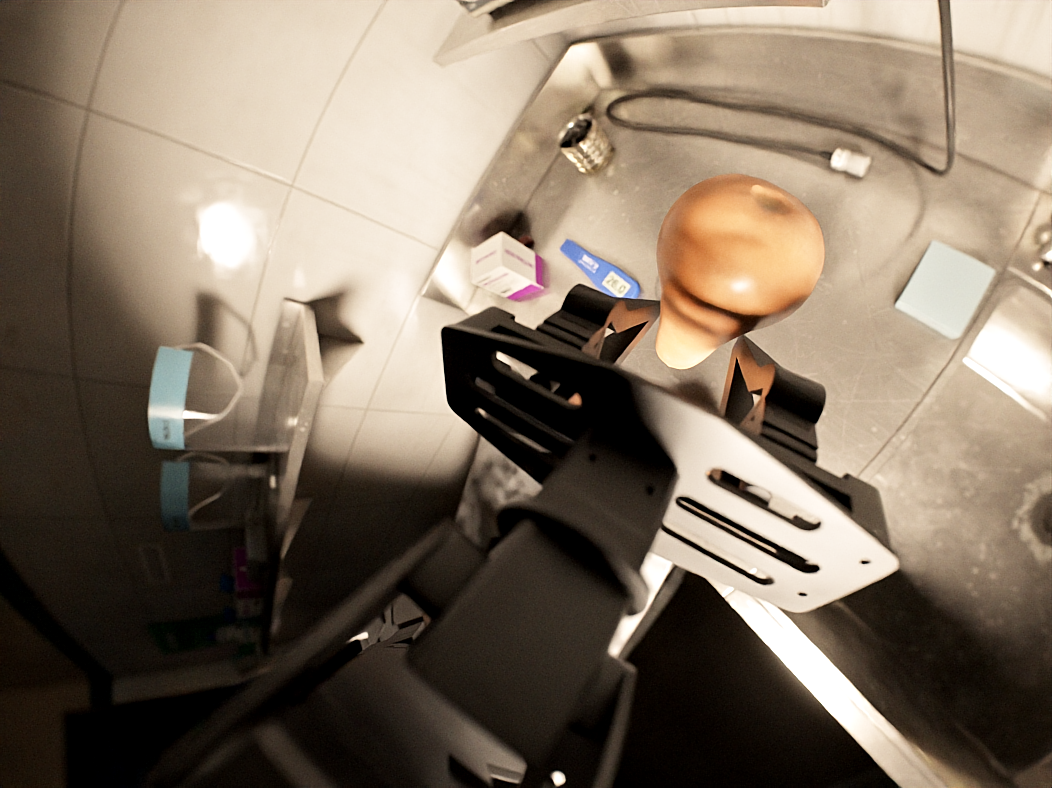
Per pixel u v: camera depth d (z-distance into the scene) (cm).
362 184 46.9
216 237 37.9
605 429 8.5
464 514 73.5
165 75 22.1
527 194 64.3
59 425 32.0
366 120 41.0
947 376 20.8
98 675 60.1
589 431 8.5
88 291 28.5
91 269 27.6
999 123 13.3
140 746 177.2
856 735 18.1
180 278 37.3
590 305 11.6
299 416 40.1
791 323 32.0
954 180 20.0
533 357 8.8
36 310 23.8
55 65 12.8
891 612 30.6
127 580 54.8
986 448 26.5
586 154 50.0
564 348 10.3
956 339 20.4
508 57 45.2
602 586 5.4
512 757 6.9
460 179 56.0
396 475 99.5
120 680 66.7
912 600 29.1
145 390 41.3
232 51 25.3
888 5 13.9
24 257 20.1
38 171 17.2
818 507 5.8
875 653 27.5
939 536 28.8
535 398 9.6
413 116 44.4
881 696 20.1
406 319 68.5
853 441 26.3
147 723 223.3
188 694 82.5
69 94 15.7
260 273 45.2
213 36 22.8
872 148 26.0
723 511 7.4
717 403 36.6
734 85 35.7
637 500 6.8
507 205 63.5
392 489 102.8
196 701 317.9
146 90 21.7
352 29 31.5
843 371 27.8
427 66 40.2
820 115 30.0
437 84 42.9
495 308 12.0
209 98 27.1
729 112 38.5
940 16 7.5
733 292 9.9
